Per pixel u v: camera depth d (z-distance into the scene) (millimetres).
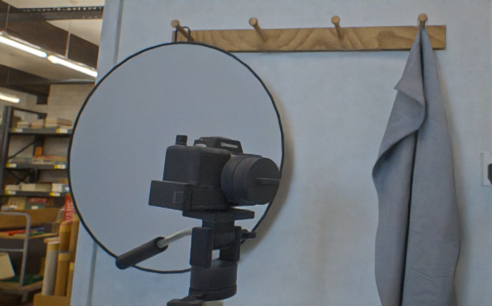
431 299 683
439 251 695
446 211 709
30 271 4102
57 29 4284
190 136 872
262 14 950
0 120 6007
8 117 5872
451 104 868
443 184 718
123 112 900
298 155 897
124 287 910
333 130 894
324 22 928
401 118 774
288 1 946
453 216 718
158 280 902
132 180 876
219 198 483
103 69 970
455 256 705
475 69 871
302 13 938
